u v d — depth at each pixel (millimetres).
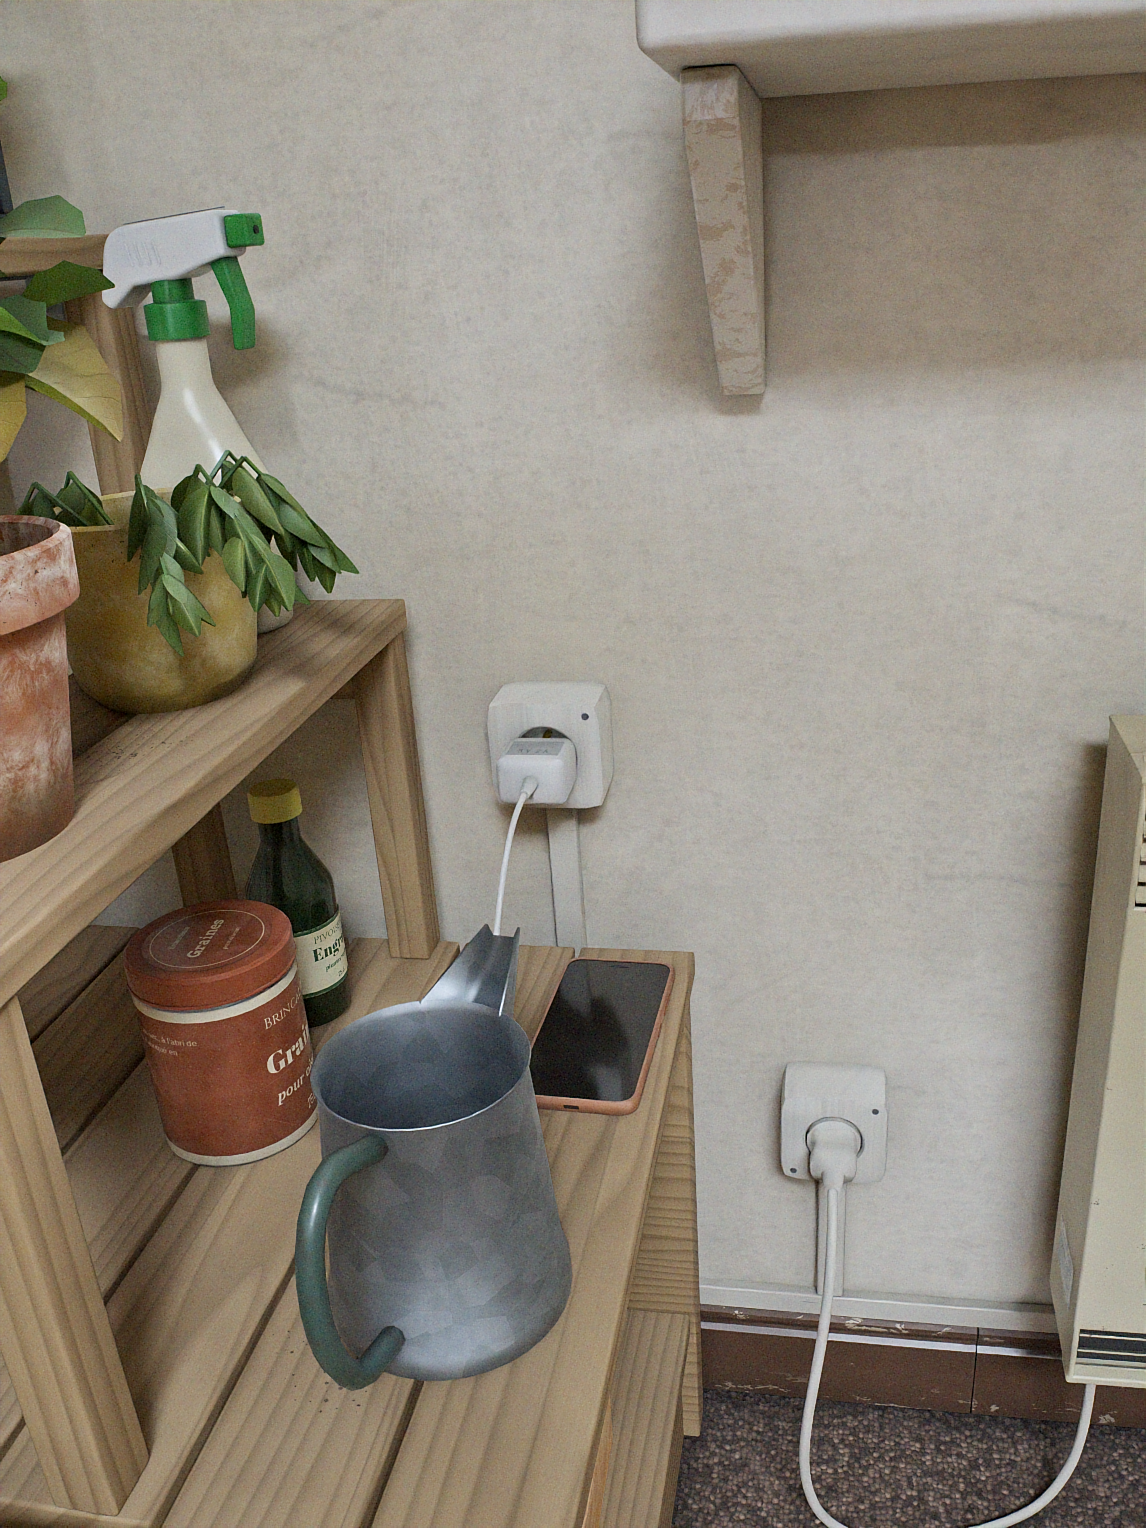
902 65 554
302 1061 677
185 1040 635
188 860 855
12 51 729
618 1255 592
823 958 859
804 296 702
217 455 690
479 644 818
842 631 771
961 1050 866
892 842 817
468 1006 571
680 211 697
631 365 734
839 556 754
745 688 796
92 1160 678
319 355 765
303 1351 550
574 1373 530
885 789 804
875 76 591
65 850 472
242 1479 492
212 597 592
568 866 856
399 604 774
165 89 722
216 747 563
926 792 800
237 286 661
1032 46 510
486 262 727
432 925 854
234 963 634
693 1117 887
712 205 572
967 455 718
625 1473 806
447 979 588
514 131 697
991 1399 966
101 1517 479
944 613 755
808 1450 844
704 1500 924
